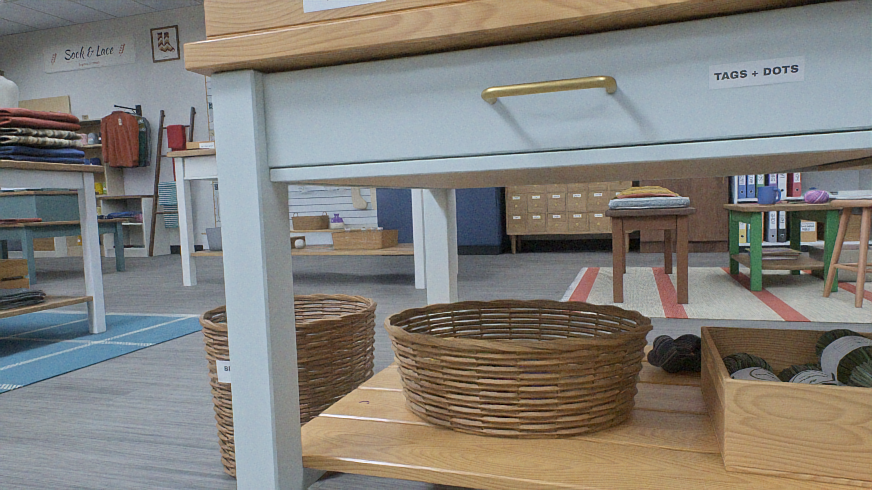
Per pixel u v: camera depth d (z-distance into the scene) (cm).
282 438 66.2
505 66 55.0
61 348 219.1
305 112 62.1
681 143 53.2
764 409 60.9
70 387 170.5
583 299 280.3
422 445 71.7
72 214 475.8
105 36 705.3
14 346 225.9
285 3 59.3
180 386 166.7
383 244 366.1
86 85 720.7
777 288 292.3
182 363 191.9
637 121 51.8
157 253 682.8
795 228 335.2
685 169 72.7
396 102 58.8
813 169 106.0
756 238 284.9
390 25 54.7
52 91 738.4
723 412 63.4
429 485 102.6
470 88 56.3
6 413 150.5
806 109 47.7
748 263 300.8
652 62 51.0
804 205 274.9
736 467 62.3
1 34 749.6
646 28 50.9
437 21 53.3
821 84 47.3
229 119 63.1
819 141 47.7
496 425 72.7
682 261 258.0
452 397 73.9
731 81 49.2
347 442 73.5
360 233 367.1
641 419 77.6
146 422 139.3
